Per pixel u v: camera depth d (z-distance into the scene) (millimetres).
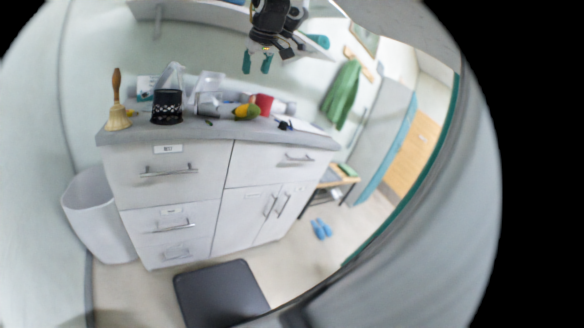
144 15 328
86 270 657
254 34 246
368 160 1581
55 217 465
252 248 1194
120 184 428
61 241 483
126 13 308
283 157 631
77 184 664
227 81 790
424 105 1353
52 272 343
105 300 640
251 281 753
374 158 1498
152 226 603
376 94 1238
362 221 1761
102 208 564
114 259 805
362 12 96
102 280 721
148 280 836
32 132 262
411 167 1956
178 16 399
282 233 1172
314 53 586
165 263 836
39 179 349
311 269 1131
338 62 865
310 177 812
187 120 442
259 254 1165
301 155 665
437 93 907
